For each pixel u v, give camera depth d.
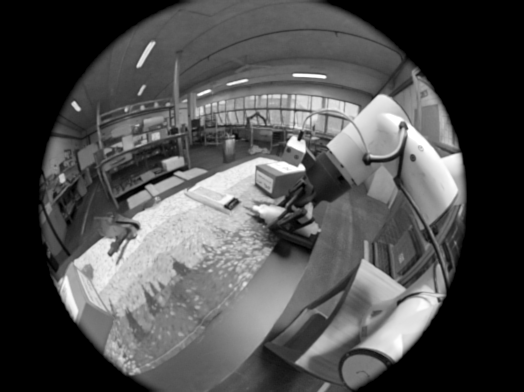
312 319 0.448
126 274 0.148
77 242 0.634
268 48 1.636
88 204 1.483
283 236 0.255
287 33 0.915
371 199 1.928
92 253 0.143
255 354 0.412
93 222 1.089
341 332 0.143
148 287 0.145
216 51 1.687
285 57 2.011
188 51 1.378
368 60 0.727
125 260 0.172
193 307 0.132
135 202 0.745
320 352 0.116
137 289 0.134
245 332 0.116
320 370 0.073
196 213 0.319
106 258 0.155
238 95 5.823
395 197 1.486
